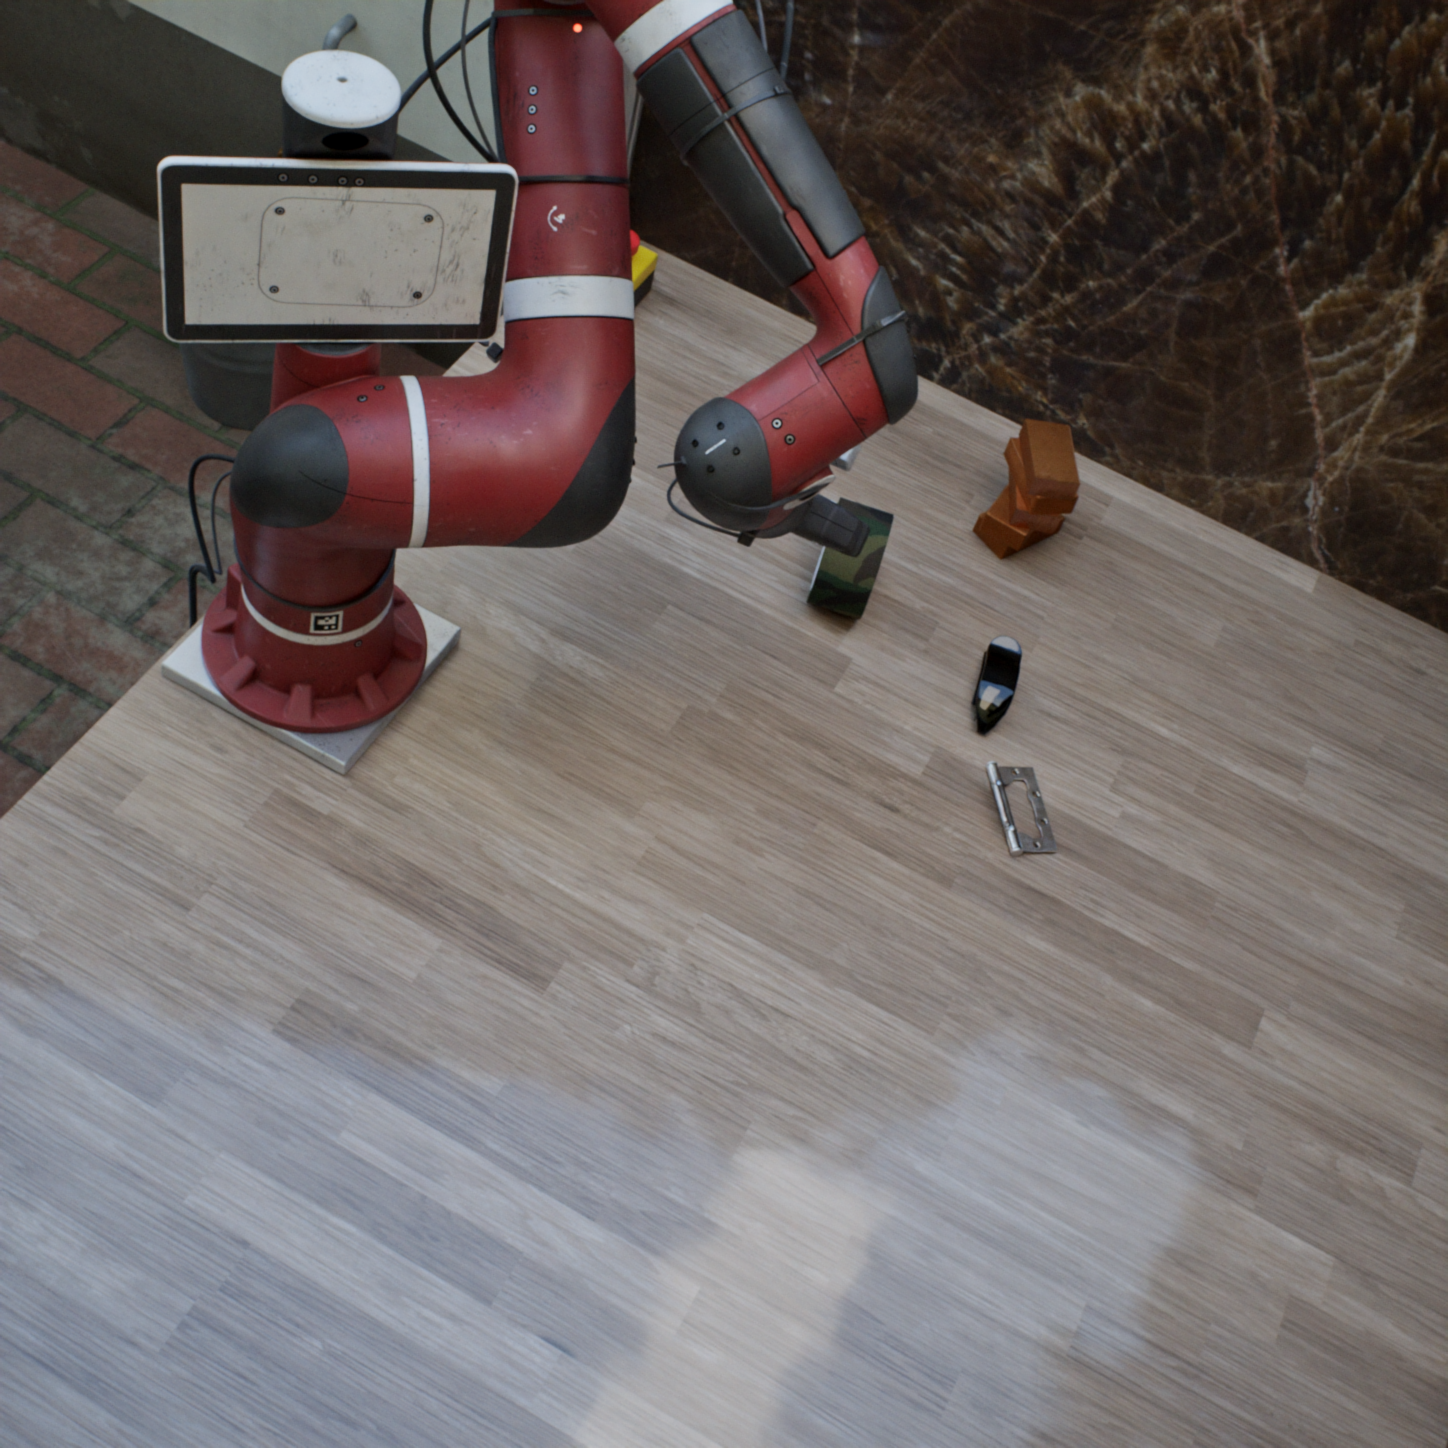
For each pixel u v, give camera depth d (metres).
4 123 3.269
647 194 2.241
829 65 2.019
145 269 3.169
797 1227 1.532
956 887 1.775
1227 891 1.836
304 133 1.314
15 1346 1.358
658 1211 1.517
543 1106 1.555
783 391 1.399
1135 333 2.061
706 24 1.330
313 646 1.683
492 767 1.758
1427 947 1.840
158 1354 1.374
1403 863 1.902
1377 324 1.926
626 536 1.976
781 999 1.662
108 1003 1.537
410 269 1.428
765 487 1.409
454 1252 1.464
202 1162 1.469
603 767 1.783
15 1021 1.512
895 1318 1.500
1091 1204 1.596
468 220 1.404
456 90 2.769
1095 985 1.737
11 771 2.513
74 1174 1.444
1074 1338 1.518
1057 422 2.184
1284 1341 1.552
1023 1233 1.567
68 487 2.839
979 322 2.144
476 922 1.651
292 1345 1.396
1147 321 2.045
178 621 2.722
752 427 1.396
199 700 1.741
